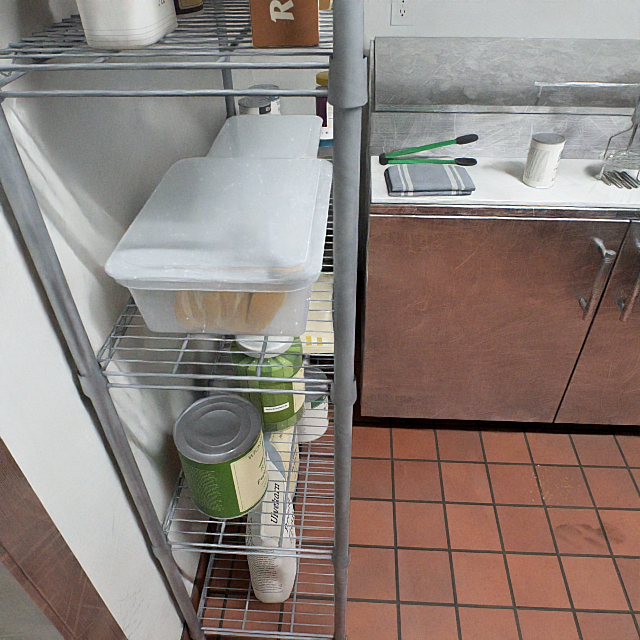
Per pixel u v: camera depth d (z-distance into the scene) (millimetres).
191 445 939
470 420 1887
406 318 1468
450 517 1601
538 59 1574
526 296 1398
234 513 1011
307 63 453
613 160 1275
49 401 661
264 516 1114
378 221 1287
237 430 963
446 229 1289
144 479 978
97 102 760
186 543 985
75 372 723
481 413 1690
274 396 1096
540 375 1572
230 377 699
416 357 1557
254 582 1211
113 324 835
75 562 718
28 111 600
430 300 1425
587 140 1485
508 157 1460
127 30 474
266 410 1120
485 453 1777
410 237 1309
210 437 952
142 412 961
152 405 1009
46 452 657
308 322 1358
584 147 1497
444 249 1325
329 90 462
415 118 1477
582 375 1562
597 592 1421
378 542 1543
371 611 1396
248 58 1780
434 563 1493
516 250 1314
